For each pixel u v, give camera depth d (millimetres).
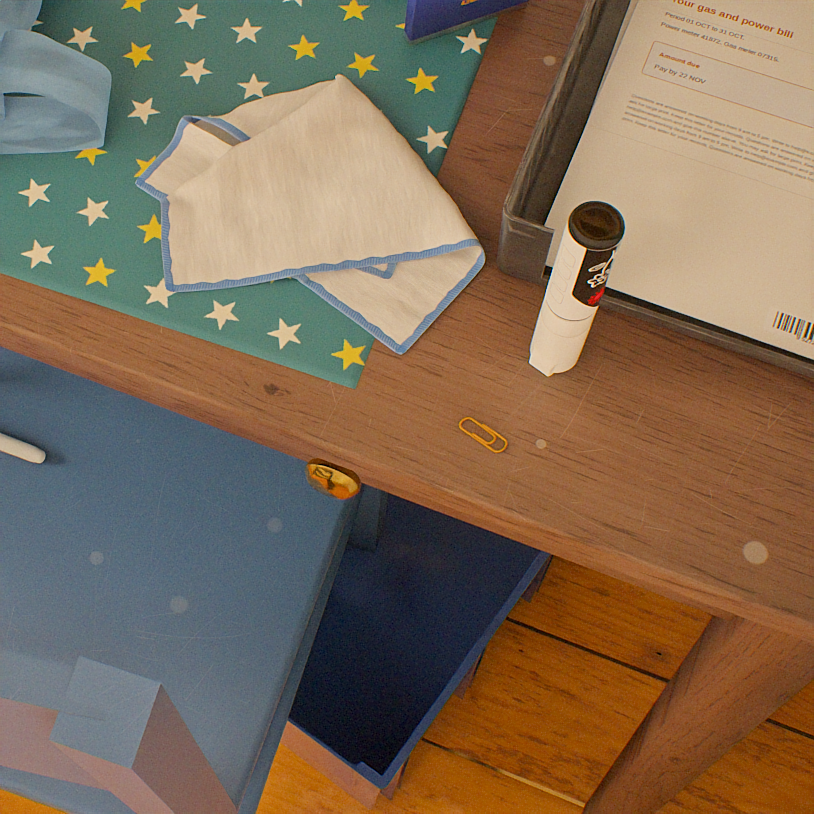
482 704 1565
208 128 971
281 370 897
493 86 977
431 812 1521
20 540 1184
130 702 625
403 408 882
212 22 1010
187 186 945
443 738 1552
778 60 963
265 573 1162
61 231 946
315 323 909
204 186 942
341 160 951
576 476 858
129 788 723
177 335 911
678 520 844
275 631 1142
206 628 1146
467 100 973
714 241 909
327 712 1567
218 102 982
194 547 1174
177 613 1152
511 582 1617
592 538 842
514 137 959
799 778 1516
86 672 631
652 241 911
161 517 1186
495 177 947
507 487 858
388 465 868
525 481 859
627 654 1579
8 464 1213
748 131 942
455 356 895
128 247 938
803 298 890
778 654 921
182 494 1194
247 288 922
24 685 631
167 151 966
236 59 996
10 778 1105
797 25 974
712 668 982
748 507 845
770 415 868
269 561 1166
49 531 1186
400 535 1646
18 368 1250
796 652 908
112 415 1227
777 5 982
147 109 983
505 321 903
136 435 1218
